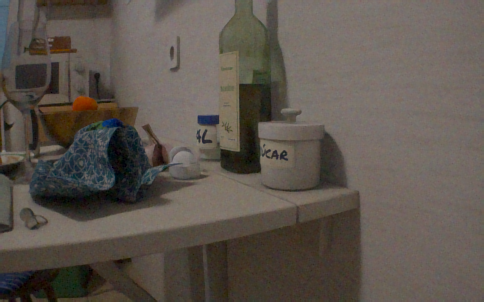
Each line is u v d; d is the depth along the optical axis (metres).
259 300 0.606
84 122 0.667
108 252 0.255
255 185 0.418
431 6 0.270
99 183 0.331
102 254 0.253
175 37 0.856
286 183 0.386
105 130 0.331
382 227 0.355
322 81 0.422
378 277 0.360
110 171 0.319
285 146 0.379
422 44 0.288
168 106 0.967
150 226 0.280
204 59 0.728
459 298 0.263
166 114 0.989
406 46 0.305
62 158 0.355
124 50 1.525
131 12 1.375
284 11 0.472
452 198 0.275
